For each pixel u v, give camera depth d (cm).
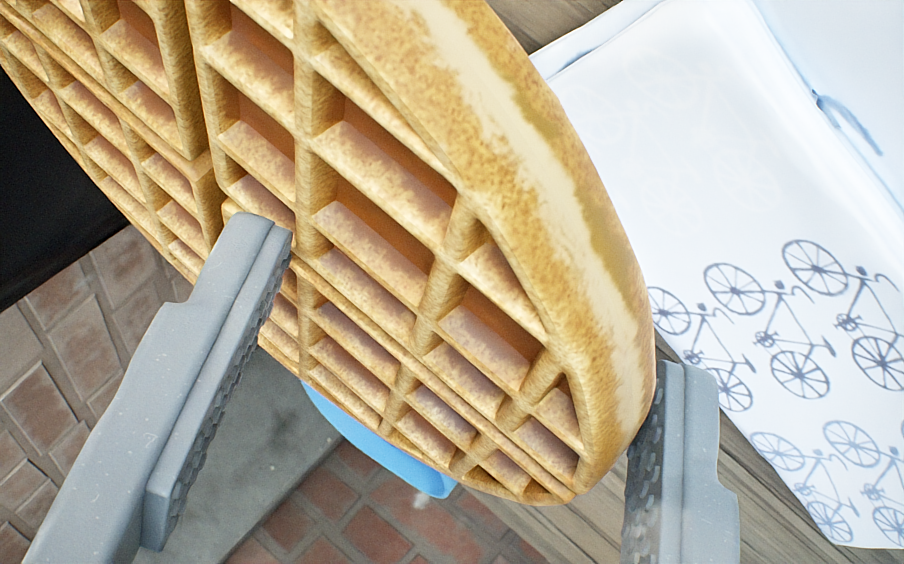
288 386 176.5
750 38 20.7
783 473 31.7
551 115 11.6
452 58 10.9
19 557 151.7
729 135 23.2
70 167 29.7
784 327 26.9
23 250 29.6
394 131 11.4
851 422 27.8
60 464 141.2
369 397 22.6
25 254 29.7
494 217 11.4
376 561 172.3
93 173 25.1
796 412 29.1
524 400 15.3
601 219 12.4
